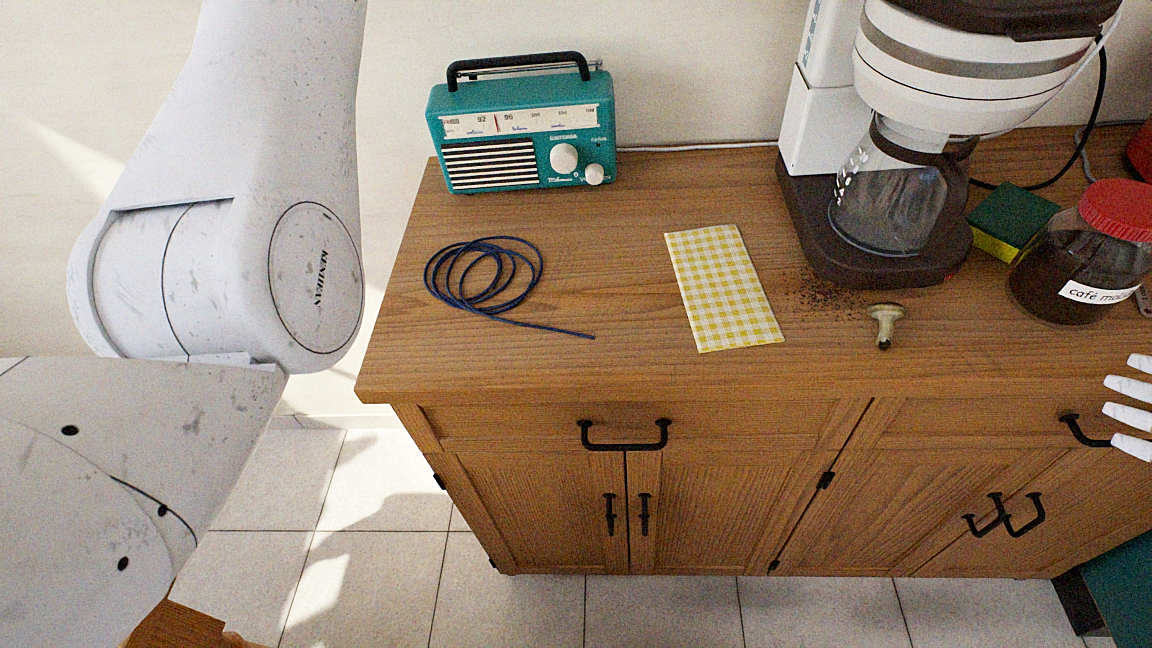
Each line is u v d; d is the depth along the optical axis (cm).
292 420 163.5
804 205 72.9
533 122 75.6
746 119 86.9
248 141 25.2
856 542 108.0
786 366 63.1
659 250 75.8
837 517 98.5
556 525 105.5
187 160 25.0
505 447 80.1
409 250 79.5
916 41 48.0
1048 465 79.5
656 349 65.8
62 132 92.2
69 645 15.2
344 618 134.6
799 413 71.9
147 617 67.2
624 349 66.2
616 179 85.8
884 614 126.7
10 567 14.1
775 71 81.0
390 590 137.7
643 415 73.4
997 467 82.0
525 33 77.9
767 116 86.5
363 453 161.3
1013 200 71.9
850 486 86.8
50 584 14.7
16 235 110.5
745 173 84.4
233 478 21.6
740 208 79.7
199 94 26.5
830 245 68.2
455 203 85.1
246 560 144.9
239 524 151.0
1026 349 62.2
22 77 85.0
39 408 16.8
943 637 123.1
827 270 68.3
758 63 80.2
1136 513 93.4
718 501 94.6
